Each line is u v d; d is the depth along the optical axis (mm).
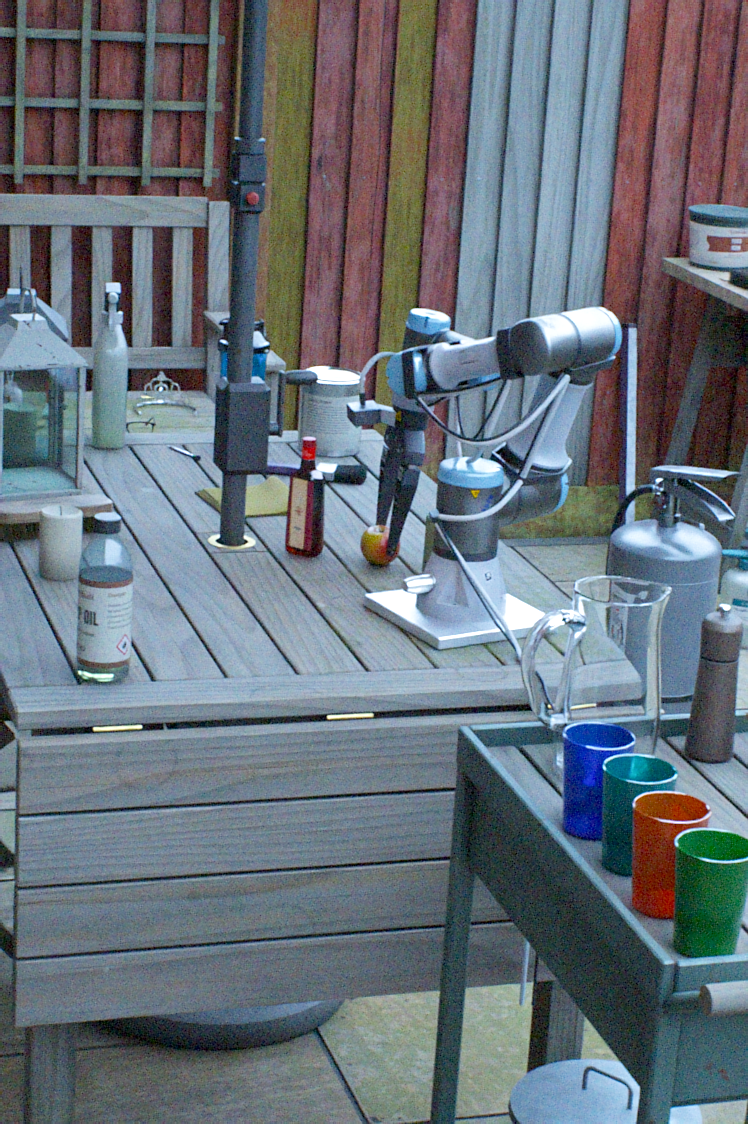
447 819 3040
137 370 5793
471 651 3166
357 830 3007
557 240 6017
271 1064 3557
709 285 5739
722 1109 3511
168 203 5614
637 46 5916
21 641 3094
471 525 3200
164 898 2957
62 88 5536
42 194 5605
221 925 2992
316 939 3039
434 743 3002
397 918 3063
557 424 3238
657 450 6286
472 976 3124
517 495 3244
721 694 2647
